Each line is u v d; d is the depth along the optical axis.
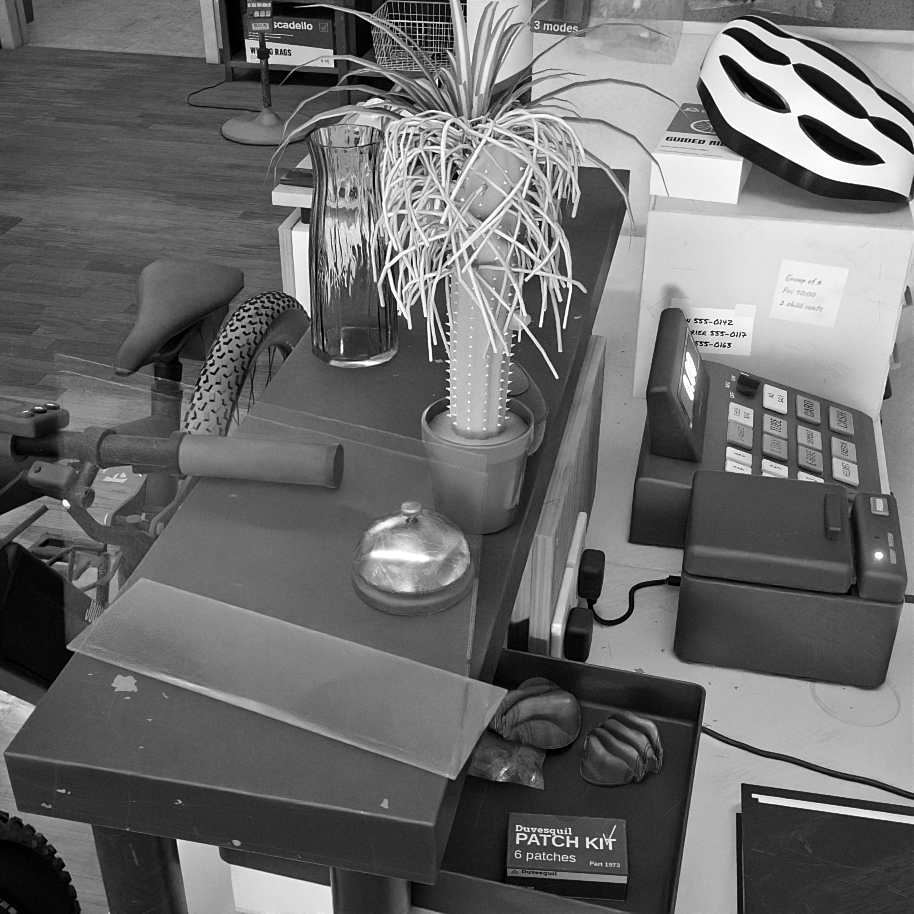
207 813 0.727
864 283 1.463
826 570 1.086
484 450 0.872
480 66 1.307
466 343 0.853
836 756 1.077
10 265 3.898
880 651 1.117
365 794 0.710
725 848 0.993
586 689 1.042
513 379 1.007
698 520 1.140
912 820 0.969
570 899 0.833
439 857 0.719
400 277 0.803
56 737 0.748
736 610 1.127
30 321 3.565
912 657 1.185
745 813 0.972
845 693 1.143
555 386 1.115
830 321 1.495
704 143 1.517
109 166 4.674
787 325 1.510
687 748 1.007
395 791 0.712
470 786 0.972
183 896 0.850
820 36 1.908
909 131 1.425
